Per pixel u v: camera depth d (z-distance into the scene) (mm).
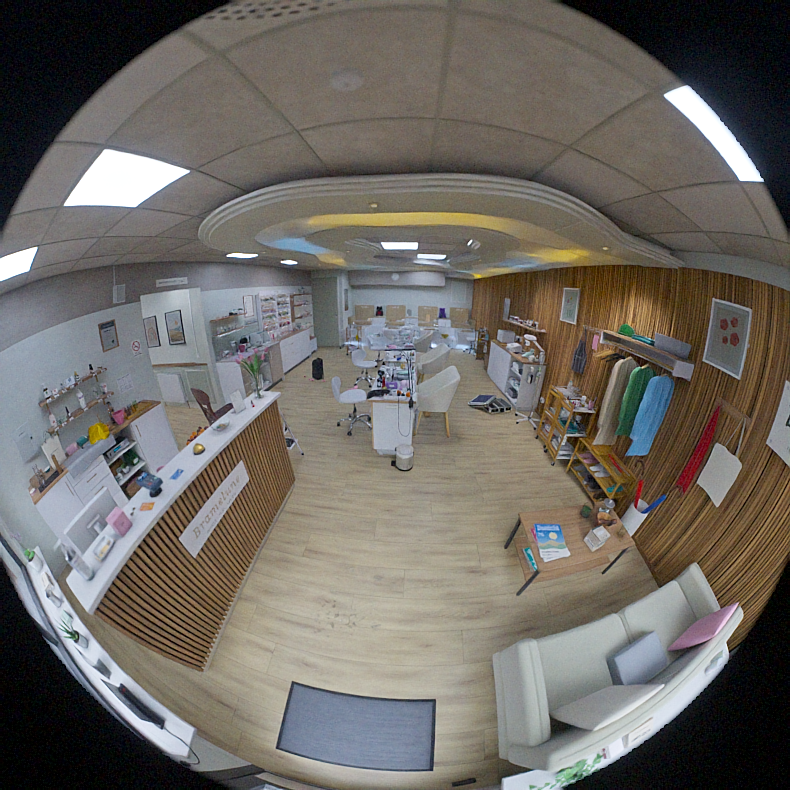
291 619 1162
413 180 1028
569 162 673
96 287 1234
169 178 614
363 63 283
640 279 1527
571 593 1216
